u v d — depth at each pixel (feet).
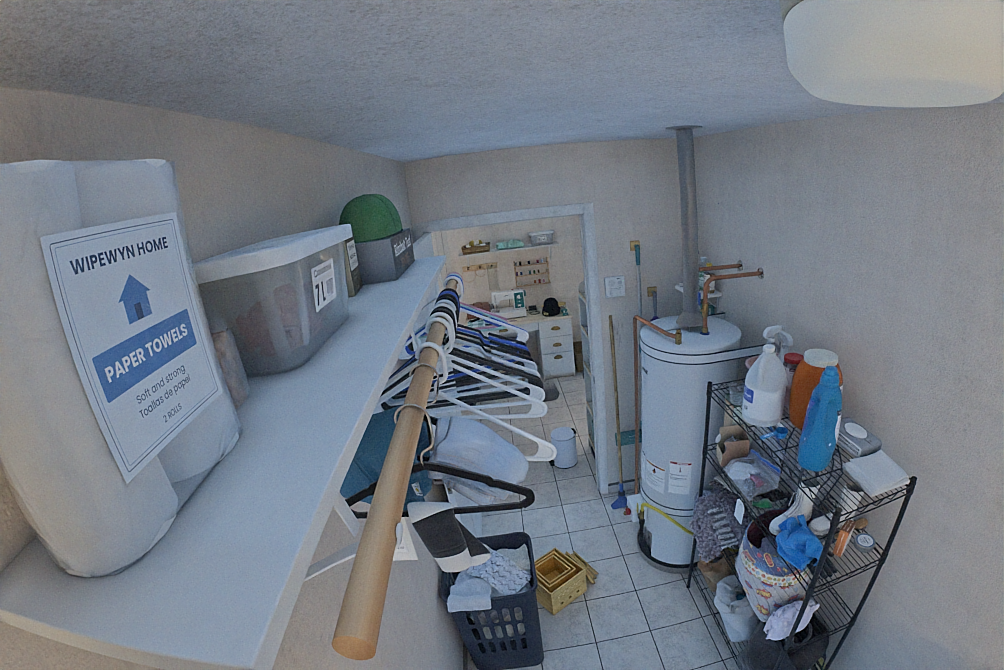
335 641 0.808
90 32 0.689
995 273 2.633
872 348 4.376
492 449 2.329
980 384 2.888
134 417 0.804
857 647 4.374
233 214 2.202
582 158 8.223
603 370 9.590
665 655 6.258
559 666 6.333
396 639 3.680
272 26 1.121
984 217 2.656
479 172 8.101
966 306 2.999
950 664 2.797
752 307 7.095
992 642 2.358
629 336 9.464
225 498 0.985
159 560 0.745
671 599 7.383
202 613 0.628
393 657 3.463
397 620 3.861
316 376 1.764
